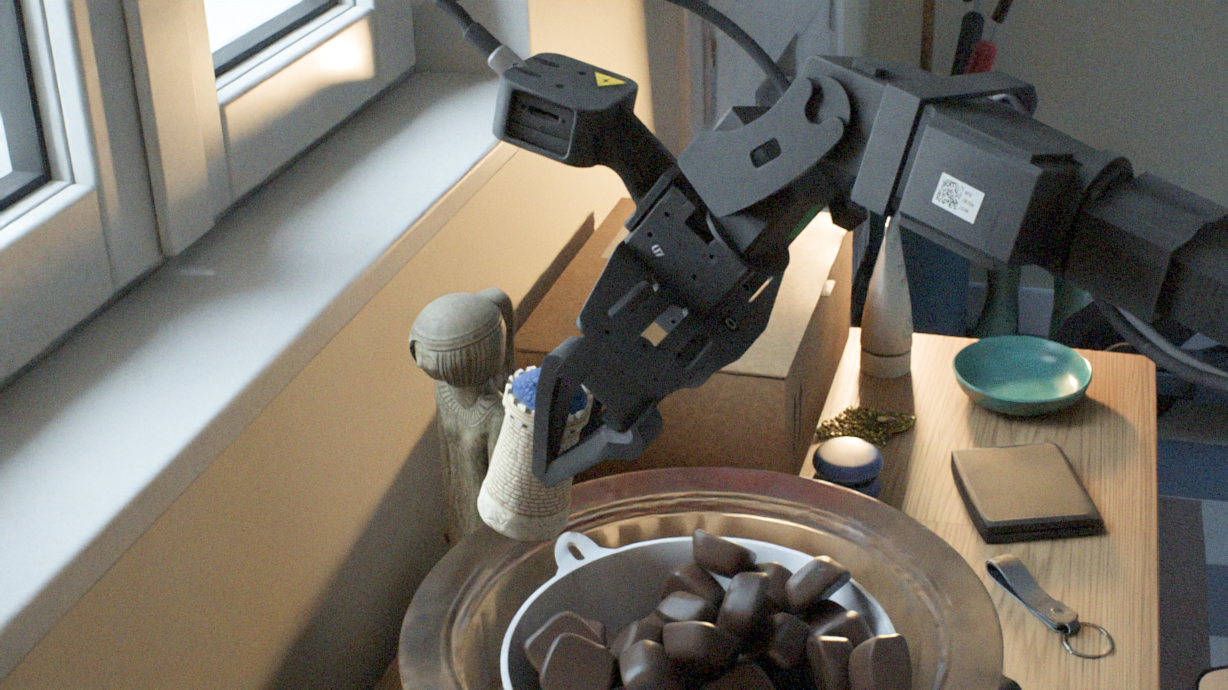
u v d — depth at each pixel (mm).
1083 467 1231
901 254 1352
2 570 651
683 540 815
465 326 817
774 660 720
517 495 696
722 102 1920
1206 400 2804
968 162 504
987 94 543
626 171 617
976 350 1367
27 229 784
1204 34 2945
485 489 711
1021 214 494
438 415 888
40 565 654
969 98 537
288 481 913
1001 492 1172
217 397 784
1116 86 3039
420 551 1118
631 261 623
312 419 936
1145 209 502
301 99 1052
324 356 944
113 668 748
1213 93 2987
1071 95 3073
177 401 782
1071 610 1053
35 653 686
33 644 636
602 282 603
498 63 629
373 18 1146
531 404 677
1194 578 2490
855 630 723
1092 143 3102
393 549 1071
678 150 1729
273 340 840
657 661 704
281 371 830
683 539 816
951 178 509
